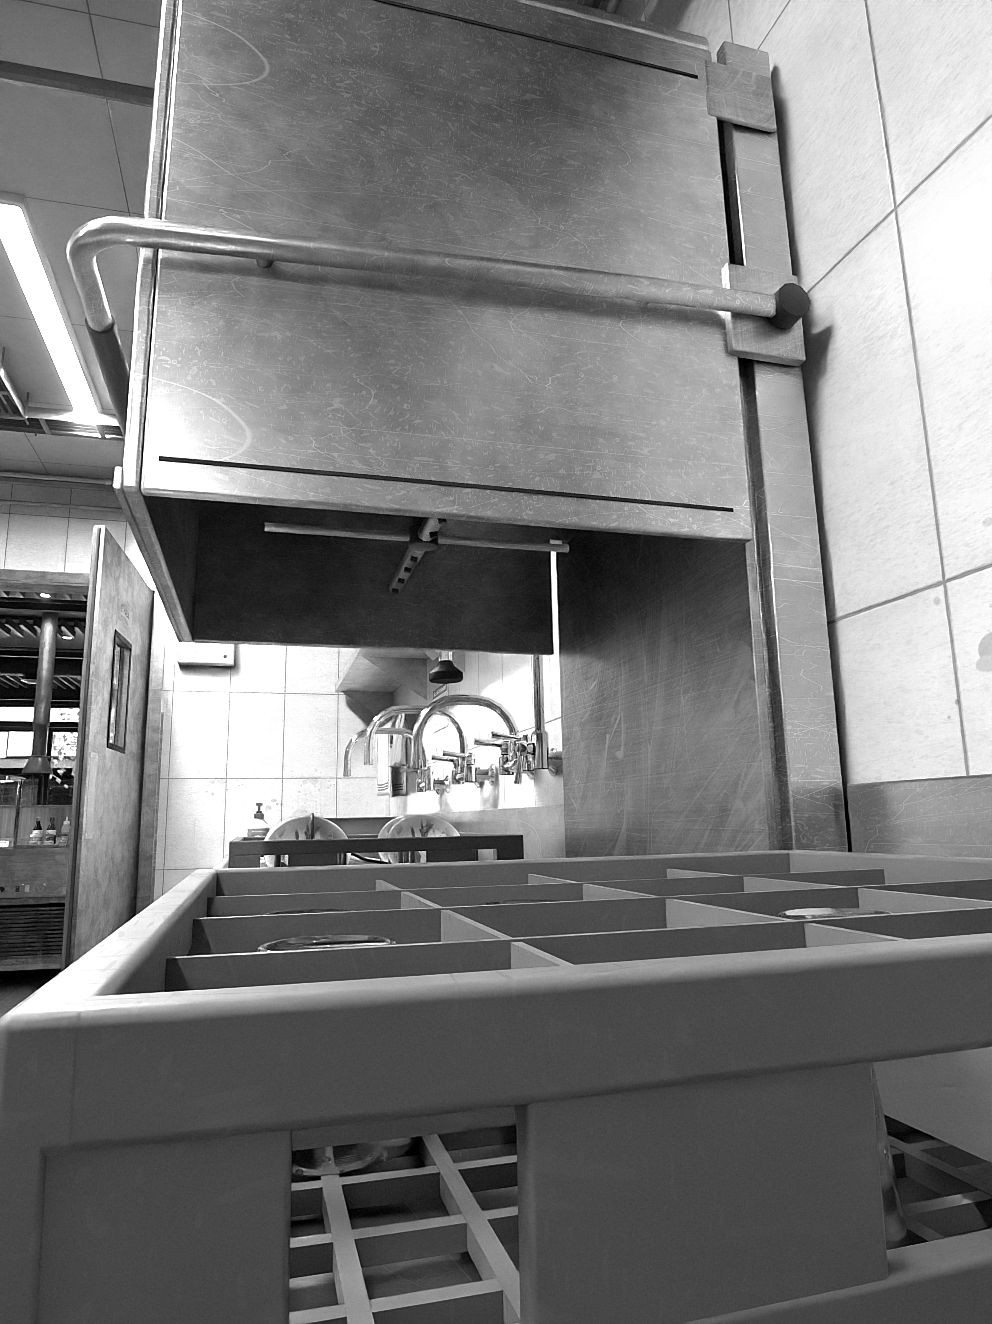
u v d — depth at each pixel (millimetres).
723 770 967
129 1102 144
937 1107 259
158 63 830
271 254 795
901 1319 174
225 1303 143
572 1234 160
